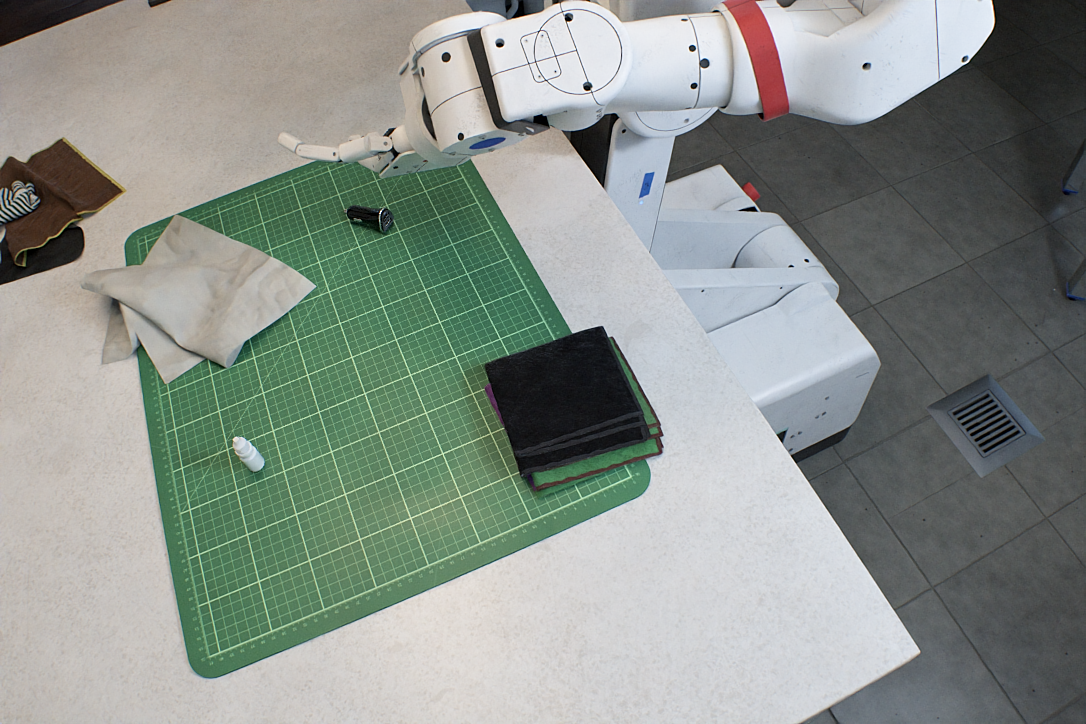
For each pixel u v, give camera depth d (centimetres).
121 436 79.9
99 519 74.5
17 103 117.9
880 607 64.4
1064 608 136.4
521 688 63.2
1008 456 154.7
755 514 70.2
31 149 110.2
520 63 56.4
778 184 203.2
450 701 62.9
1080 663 130.6
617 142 96.5
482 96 58.2
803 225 194.6
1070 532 144.5
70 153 108.3
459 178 97.2
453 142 59.2
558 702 62.3
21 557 72.6
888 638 62.8
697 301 124.1
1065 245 185.3
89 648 67.0
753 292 129.2
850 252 188.5
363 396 80.1
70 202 99.2
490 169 98.2
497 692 63.1
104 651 66.8
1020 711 127.3
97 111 113.8
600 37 56.6
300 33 120.2
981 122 212.7
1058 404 160.6
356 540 71.3
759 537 68.9
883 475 155.2
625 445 72.9
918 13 54.7
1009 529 146.2
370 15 121.3
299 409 79.8
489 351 82.1
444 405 78.8
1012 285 179.4
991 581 140.9
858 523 150.0
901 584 142.4
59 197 100.3
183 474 76.4
